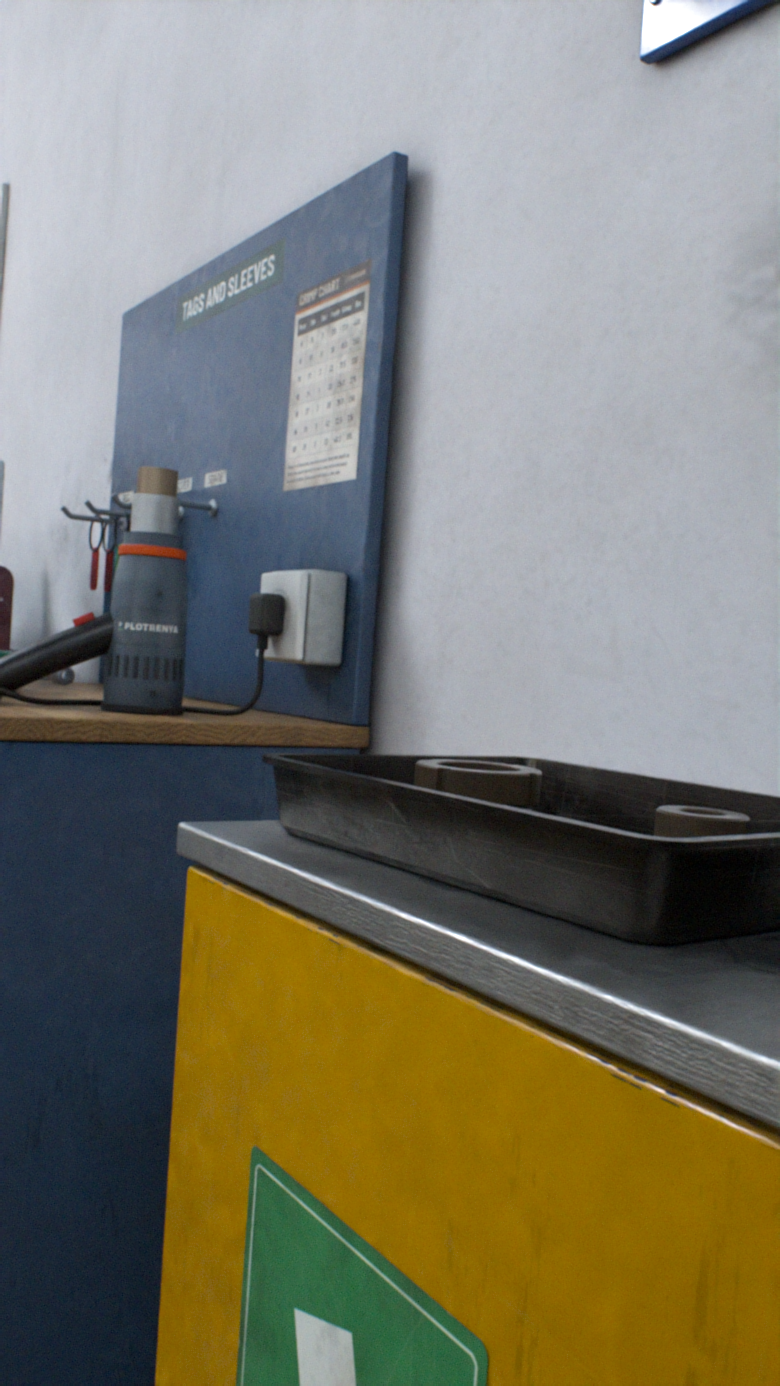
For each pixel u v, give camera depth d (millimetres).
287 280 1237
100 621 1051
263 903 601
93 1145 971
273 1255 573
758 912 480
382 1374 489
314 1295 539
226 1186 621
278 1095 577
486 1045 441
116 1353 995
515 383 951
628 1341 373
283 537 1219
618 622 840
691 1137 355
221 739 1008
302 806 645
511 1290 422
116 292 1783
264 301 1281
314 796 634
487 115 999
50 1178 953
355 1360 507
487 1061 440
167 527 1055
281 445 1232
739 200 761
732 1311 339
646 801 706
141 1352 1008
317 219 1186
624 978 403
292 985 569
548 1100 410
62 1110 955
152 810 981
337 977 534
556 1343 401
